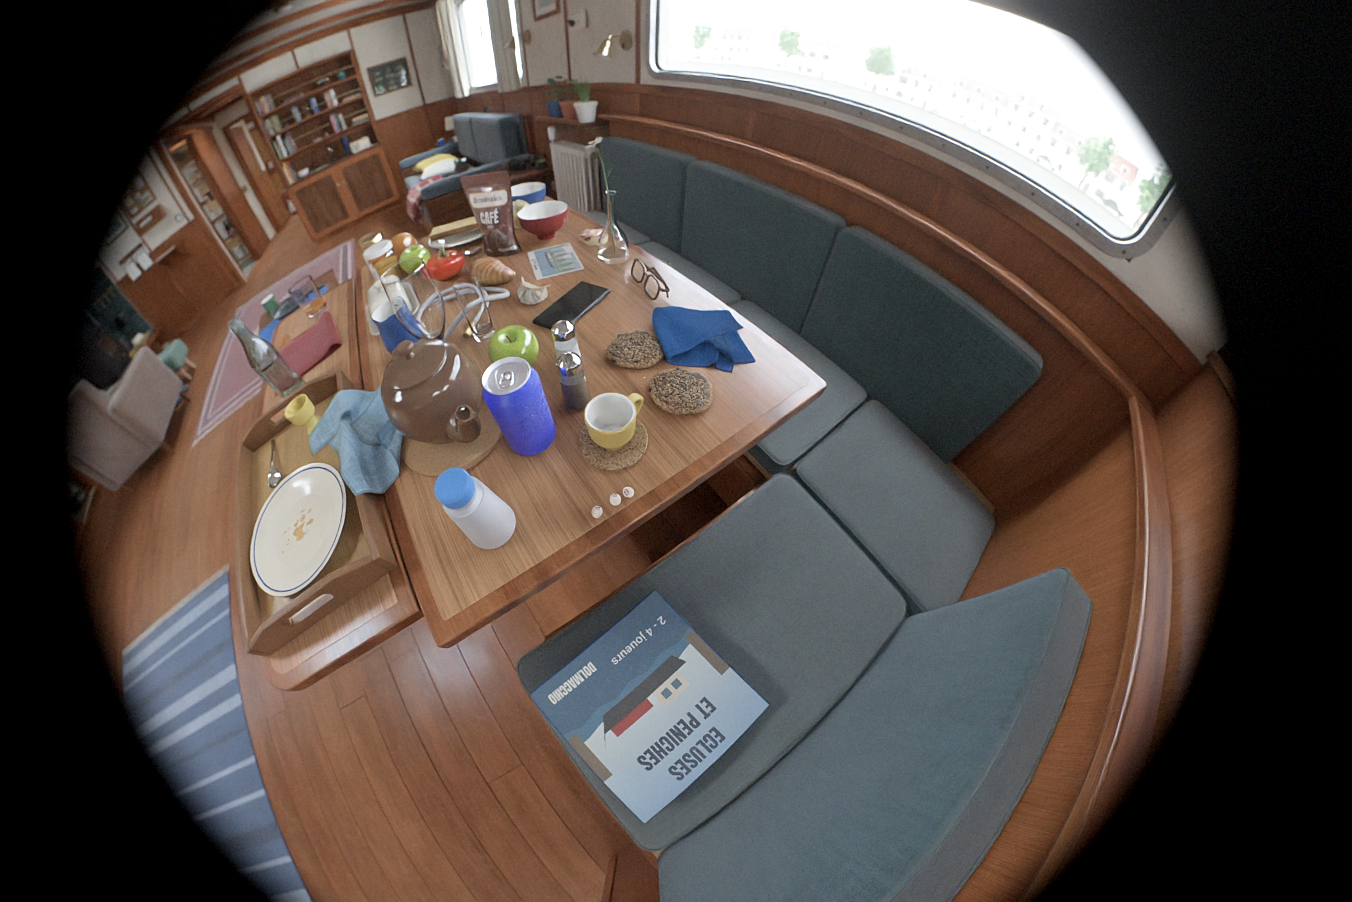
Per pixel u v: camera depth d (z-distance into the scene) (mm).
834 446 802
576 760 461
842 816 255
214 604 839
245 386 1543
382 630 316
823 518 703
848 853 200
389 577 350
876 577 631
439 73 2400
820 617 586
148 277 1473
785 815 321
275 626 258
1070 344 448
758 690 521
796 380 527
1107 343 385
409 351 343
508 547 380
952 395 705
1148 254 239
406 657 890
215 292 2255
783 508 712
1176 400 262
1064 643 226
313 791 581
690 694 474
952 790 186
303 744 662
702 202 1048
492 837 624
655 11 735
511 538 385
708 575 636
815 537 678
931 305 649
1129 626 153
